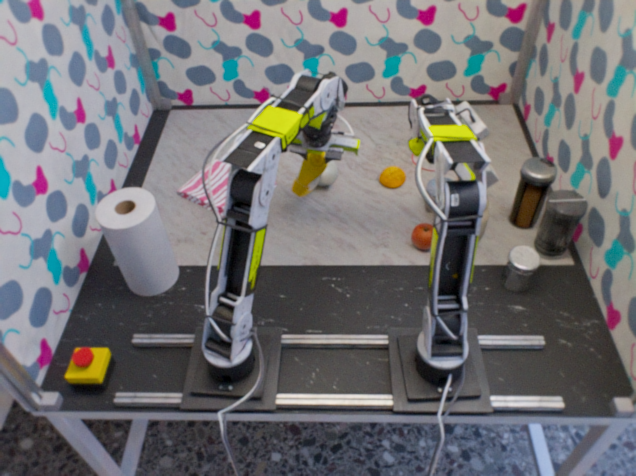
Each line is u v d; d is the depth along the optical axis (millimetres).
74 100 1275
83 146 1319
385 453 1719
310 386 1100
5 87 1013
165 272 1250
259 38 1644
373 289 1262
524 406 1033
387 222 1408
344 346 1152
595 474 1651
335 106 1082
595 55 1223
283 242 1374
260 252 976
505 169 1533
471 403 1034
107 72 1457
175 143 1677
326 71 1718
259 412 1066
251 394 1022
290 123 937
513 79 1708
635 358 1062
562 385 1080
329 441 1753
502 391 1076
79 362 1068
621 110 1111
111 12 1484
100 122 1413
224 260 985
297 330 1193
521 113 1715
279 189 1512
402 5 1558
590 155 1249
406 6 1560
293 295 1259
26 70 1081
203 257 1350
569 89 1362
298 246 1363
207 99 1806
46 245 1151
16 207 1045
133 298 1272
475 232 861
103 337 1200
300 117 951
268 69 1719
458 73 1709
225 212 937
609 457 1684
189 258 1349
